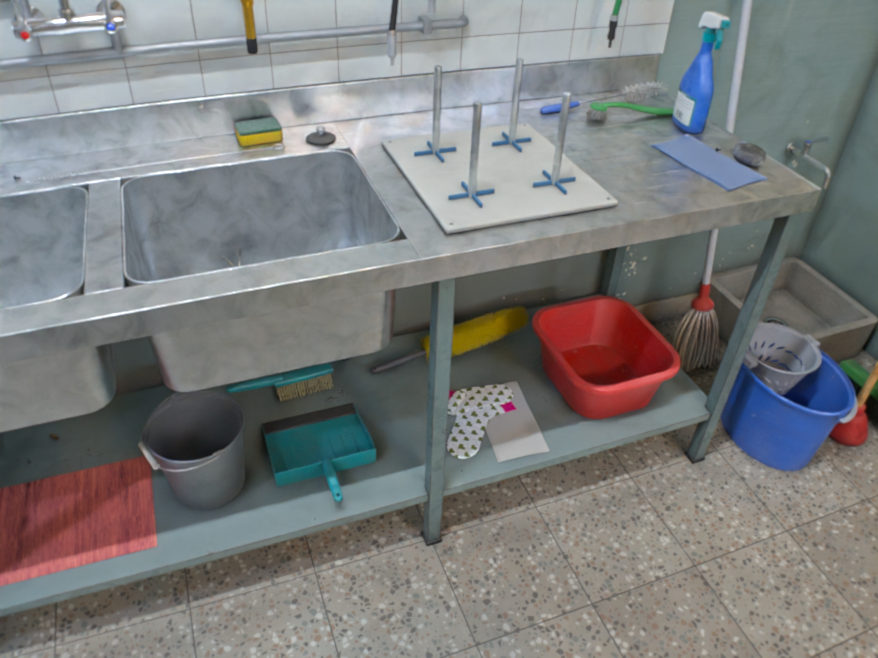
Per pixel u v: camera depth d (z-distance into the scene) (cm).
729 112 193.3
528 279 219.4
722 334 244.4
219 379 130.3
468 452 174.8
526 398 191.0
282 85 155.7
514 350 206.5
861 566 174.5
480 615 162.3
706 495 191.6
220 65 148.4
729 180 146.9
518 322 207.6
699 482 195.1
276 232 158.7
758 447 199.0
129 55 137.9
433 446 153.7
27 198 135.0
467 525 181.9
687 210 136.4
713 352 230.6
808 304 255.5
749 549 178.1
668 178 147.1
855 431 204.9
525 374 198.5
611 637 158.8
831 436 208.8
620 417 186.4
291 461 170.7
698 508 188.0
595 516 185.2
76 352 115.6
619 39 178.7
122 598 162.1
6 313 104.7
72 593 142.2
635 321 197.5
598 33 175.5
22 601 139.3
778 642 158.4
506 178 141.7
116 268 114.9
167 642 154.3
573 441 179.2
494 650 155.8
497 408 186.8
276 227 158.0
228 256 157.8
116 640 154.0
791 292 262.2
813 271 252.7
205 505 157.6
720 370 181.4
